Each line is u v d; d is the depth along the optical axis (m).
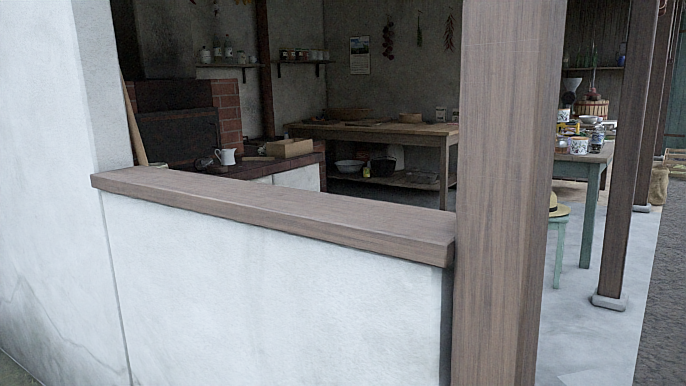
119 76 1.314
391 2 5.206
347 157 6.056
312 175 3.051
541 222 0.656
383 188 5.398
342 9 5.605
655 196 4.349
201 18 4.363
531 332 0.693
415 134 4.399
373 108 5.654
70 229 1.482
